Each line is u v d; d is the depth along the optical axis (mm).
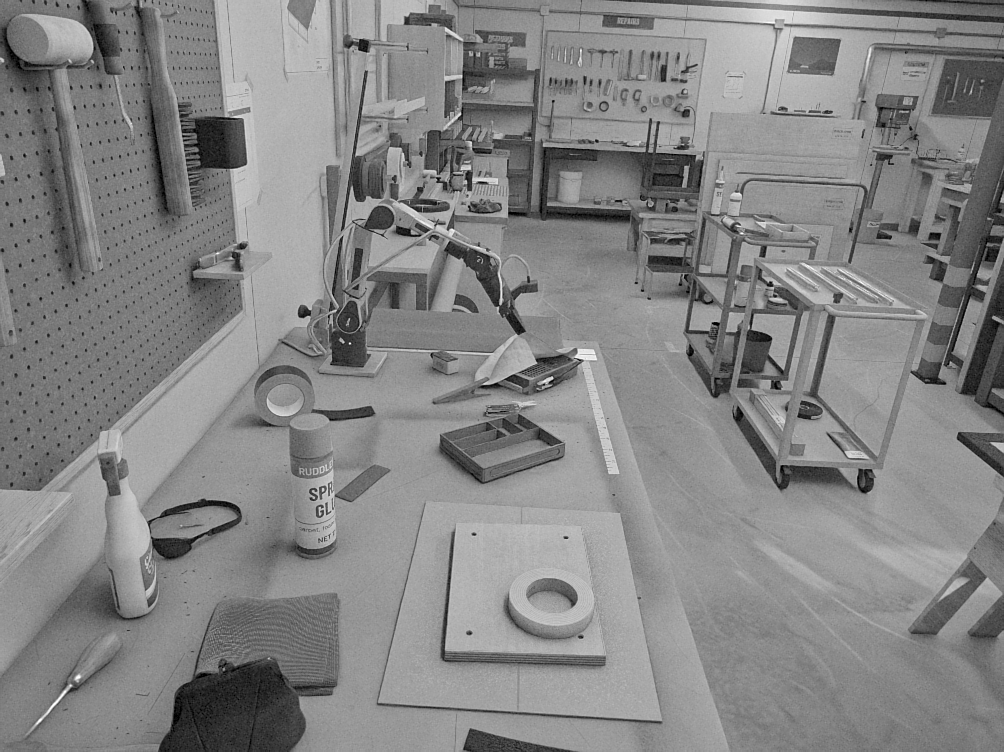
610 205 8672
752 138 5785
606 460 1509
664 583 1152
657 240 6939
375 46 2597
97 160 1050
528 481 1417
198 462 1420
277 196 1977
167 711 881
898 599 2522
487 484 1399
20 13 870
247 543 1192
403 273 2544
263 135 1839
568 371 1874
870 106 8622
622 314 5380
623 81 8506
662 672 979
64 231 979
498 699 918
